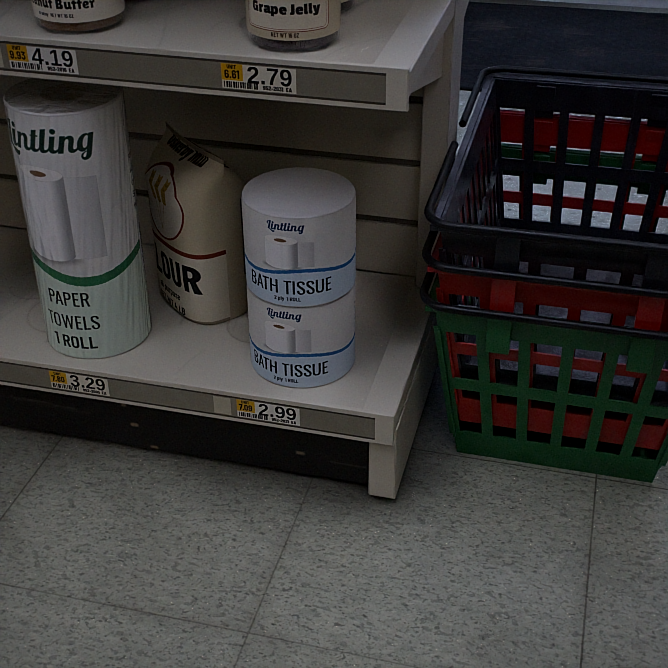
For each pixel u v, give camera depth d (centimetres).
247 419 112.7
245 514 115.4
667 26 251.2
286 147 126.5
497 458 122.8
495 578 107.4
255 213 102.9
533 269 105.5
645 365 106.6
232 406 112.3
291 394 111.5
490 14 260.6
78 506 116.7
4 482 120.1
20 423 126.2
